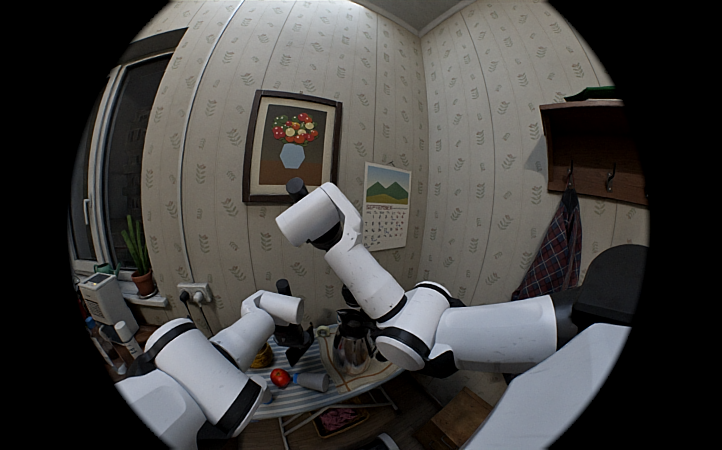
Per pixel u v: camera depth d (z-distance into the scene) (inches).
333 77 21.28
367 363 15.99
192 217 15.85
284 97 18.40
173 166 12.92
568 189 9.39
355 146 25.87
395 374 16.09
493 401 13.88
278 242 22.89
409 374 37.66
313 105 20.86
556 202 12.12
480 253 24.44
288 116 19.60
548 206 13.34
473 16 11.82
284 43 15.55
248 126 17.04
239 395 2.94
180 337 2.95
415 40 26.87
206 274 17.75
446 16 16.77
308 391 12.79
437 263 33.71
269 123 18.60
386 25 22.23
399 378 38.04
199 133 14.04
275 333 12.67
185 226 15.39
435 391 27.93
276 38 14.53
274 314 11.75
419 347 5.86
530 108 12.53
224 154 16.80
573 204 8.92
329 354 19.33
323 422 21.77
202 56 9.62
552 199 12.67
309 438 17.01
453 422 13.10
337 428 20.79
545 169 13.06
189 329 3.62
